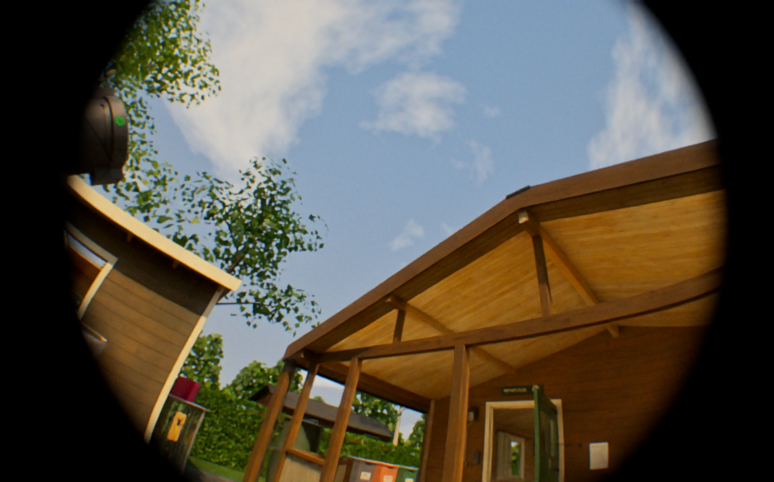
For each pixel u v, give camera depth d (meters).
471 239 2.431
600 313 1.564
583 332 3.475
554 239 2.445
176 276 3.153
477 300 2.995
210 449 5.133
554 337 3.515
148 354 2.663
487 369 4.002
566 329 1.679
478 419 3.971
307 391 3.320
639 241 2.039
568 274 2.543
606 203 1.880
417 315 3.028
